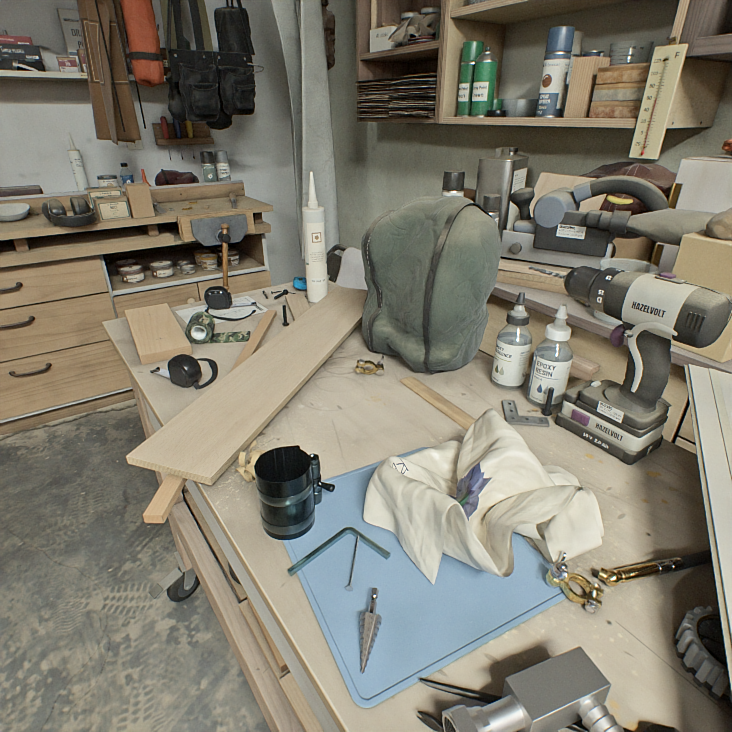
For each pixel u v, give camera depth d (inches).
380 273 32.36
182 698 44.93
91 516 65.25
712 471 18.54
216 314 42.22
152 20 65.55
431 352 30.95
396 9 71.40
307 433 26.56
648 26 47.01
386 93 67.34
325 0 74.64
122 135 76.45
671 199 39.38
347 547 19.48
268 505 19.03
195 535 43.48
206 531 43.59
